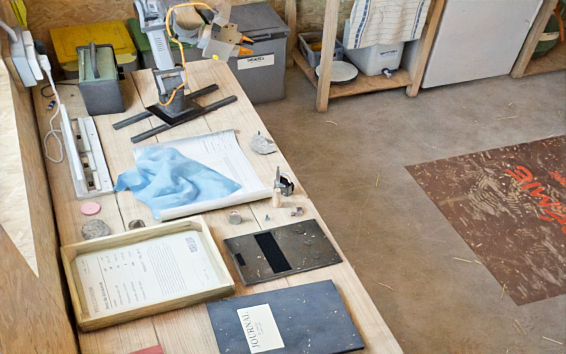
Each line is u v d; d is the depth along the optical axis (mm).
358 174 2801
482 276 2386
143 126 1958
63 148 1877
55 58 3017
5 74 1704
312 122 3075
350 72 3152
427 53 2996
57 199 1719
